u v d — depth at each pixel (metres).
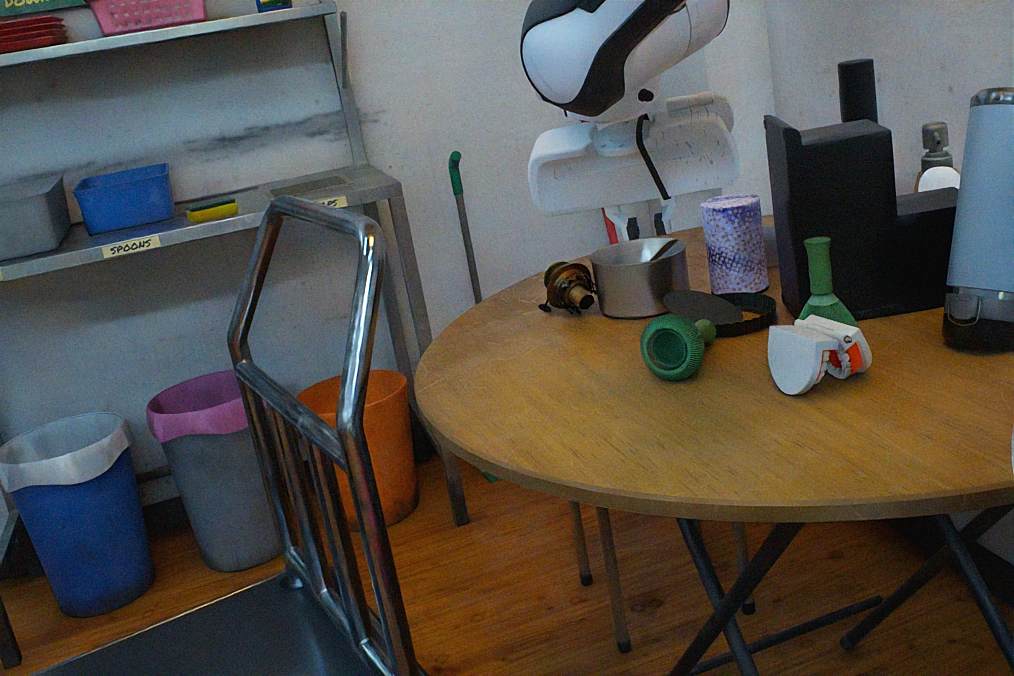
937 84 1.749
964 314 1.031
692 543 1.367
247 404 1.692
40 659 2.245
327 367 2.809
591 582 2.172
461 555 2.379
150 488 2.718
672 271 1.316
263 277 1.646
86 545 2.328
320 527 2.629
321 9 2.340
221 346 2.705
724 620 1.255
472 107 2.796
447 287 2.875
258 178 2.651
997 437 0.868
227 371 2.594
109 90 2.497
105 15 2.248
